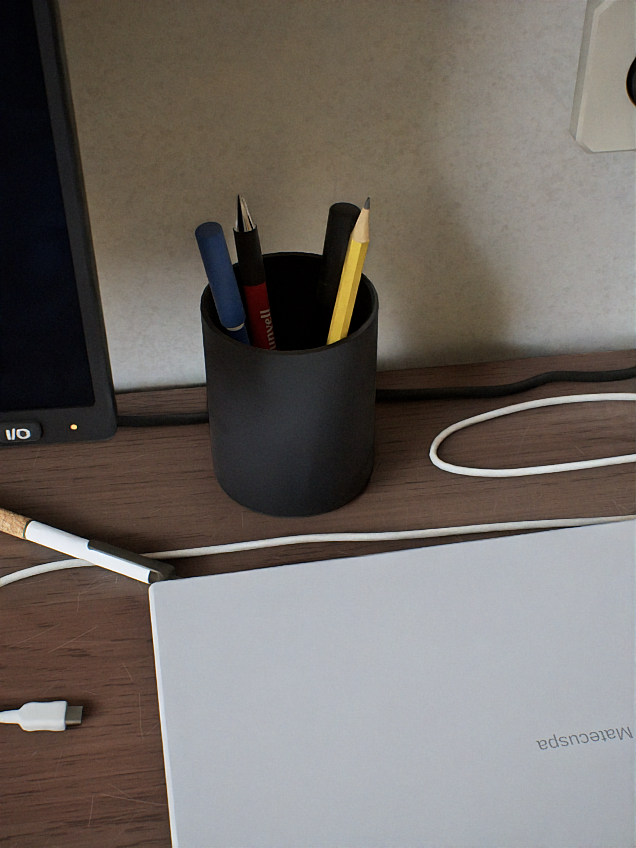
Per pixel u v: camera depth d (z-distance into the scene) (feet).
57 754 1.602
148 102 1.890
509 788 1.492
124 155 1.942
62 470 2.013
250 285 1.856
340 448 1.857
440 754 1.529
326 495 1.905
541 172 2.069
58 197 1.267
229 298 1.715
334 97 1.928
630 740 1.543
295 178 2.012
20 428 1.453
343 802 1.478
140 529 1.912
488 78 1.943
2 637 1.750
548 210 2.121
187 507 1.948
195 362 2.230
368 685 1.610
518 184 2.079
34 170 1.244
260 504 1.914
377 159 2.010
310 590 1.734
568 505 1.950
